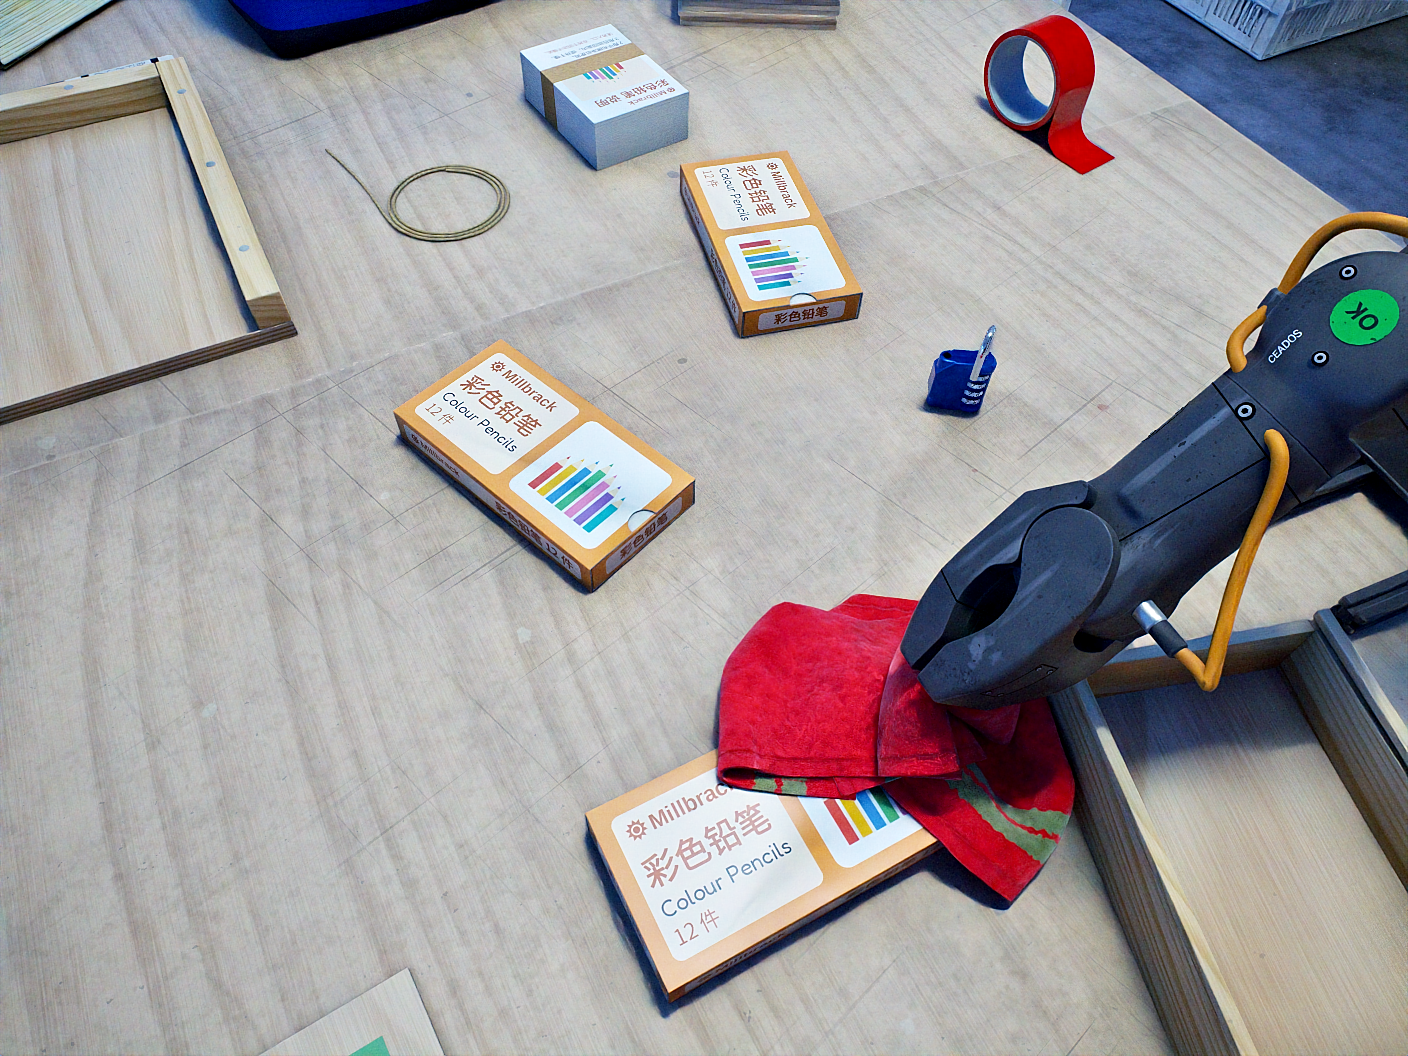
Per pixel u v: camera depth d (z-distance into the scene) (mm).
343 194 873
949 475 708
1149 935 501
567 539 630
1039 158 942
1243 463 422
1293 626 583
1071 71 902
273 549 651
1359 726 558
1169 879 483
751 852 517
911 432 731
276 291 732
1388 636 642
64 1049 478
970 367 709
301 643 611
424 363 755
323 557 649
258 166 892
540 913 522
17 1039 480
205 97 953
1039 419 743
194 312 758
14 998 490
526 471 661
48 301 759
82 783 555
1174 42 2557
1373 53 2559
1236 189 924
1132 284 838
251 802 552
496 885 530
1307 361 408
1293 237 884
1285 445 411
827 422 734
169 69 899
